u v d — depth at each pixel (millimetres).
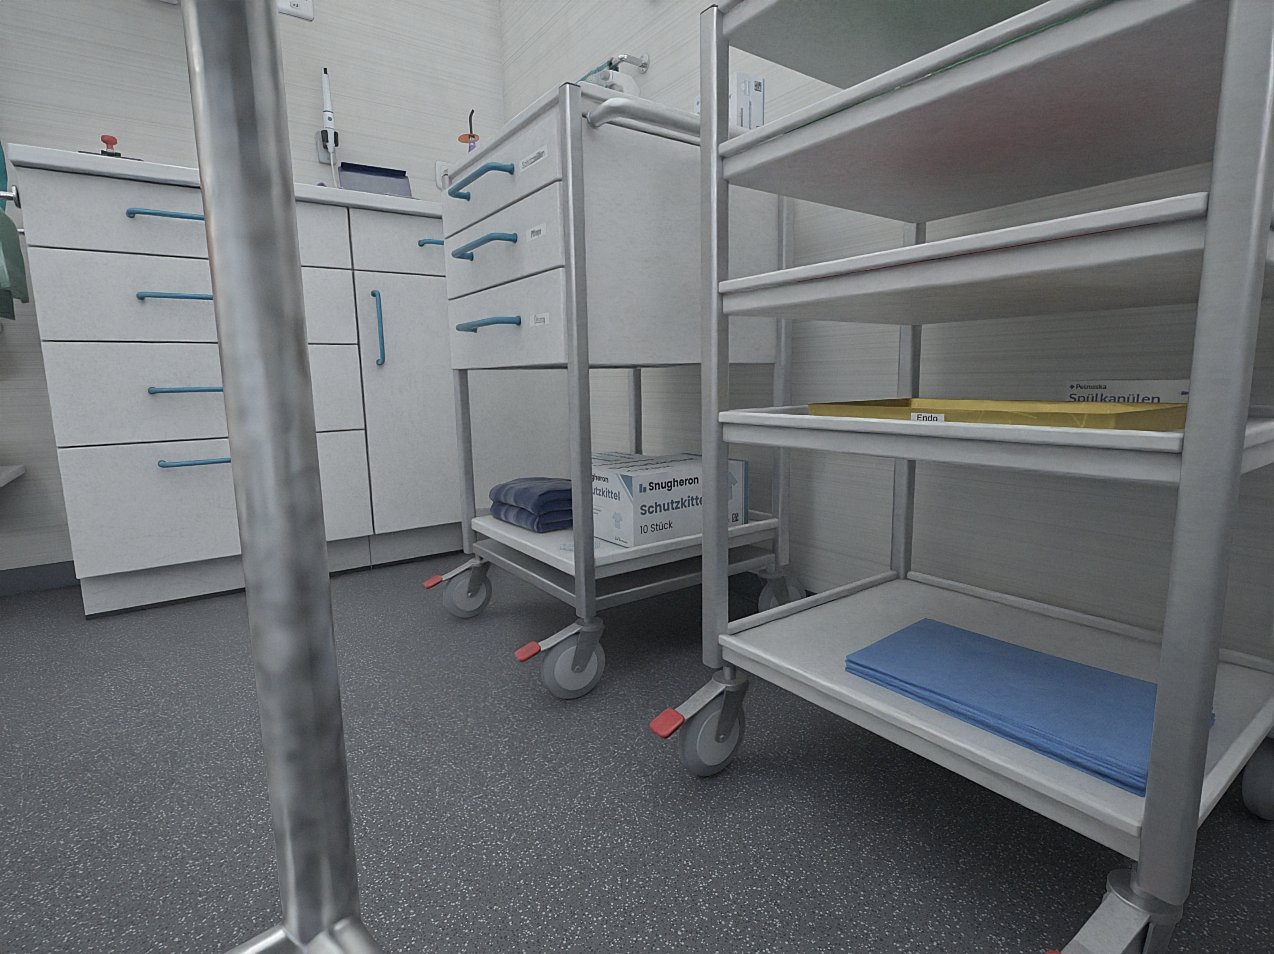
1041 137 578
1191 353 742
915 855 636
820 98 1109
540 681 1018
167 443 1323
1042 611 828
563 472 1877
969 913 566
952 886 597
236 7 186
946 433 508
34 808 732
